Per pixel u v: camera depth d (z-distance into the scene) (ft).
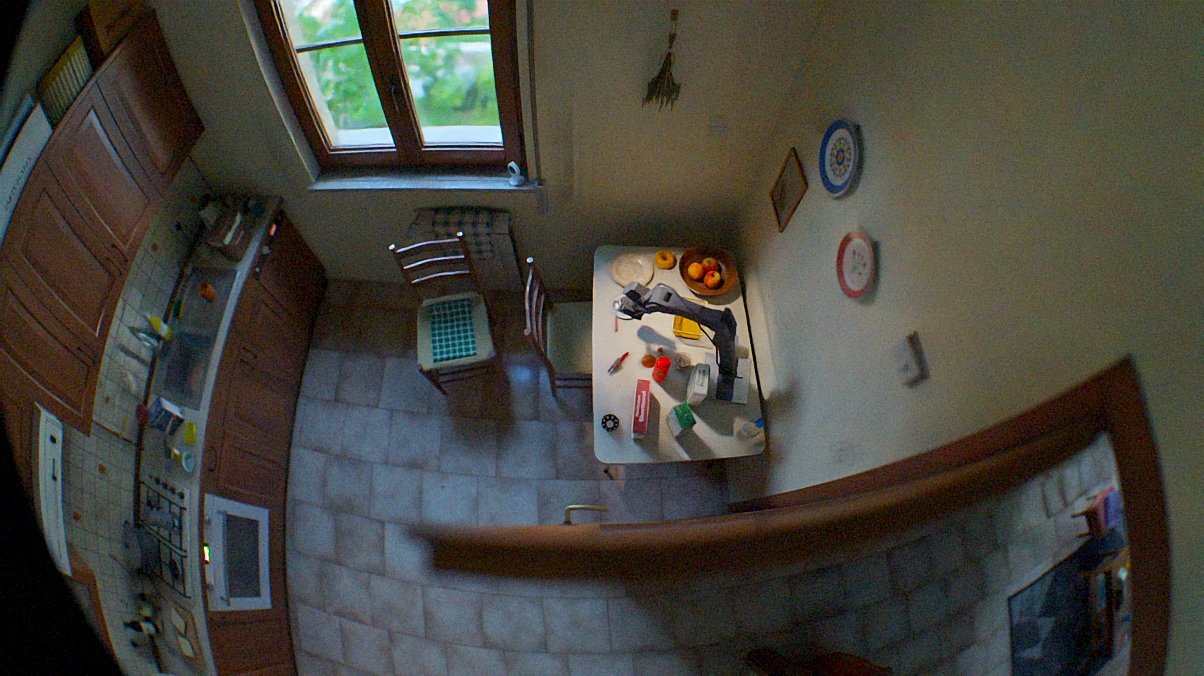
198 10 2.459
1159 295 1.180
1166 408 1.047
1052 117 1.805
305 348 6.492
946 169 2.735
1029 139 1.992
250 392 4.570
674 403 5.608
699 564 0.964
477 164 6.272
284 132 4.582
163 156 2.965
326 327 7.227
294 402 5.861
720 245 8.221
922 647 5.600
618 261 6.635
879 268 3.547
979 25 2.256
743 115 5.711
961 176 2.590
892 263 3.369
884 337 3.421
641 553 0.927
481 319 6.727
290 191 5.552
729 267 6.820
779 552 1.009
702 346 6.154
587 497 6.772
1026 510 7.568
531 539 0.893
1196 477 0.767
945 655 5.443
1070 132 1.694
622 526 3.957
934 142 2.847
